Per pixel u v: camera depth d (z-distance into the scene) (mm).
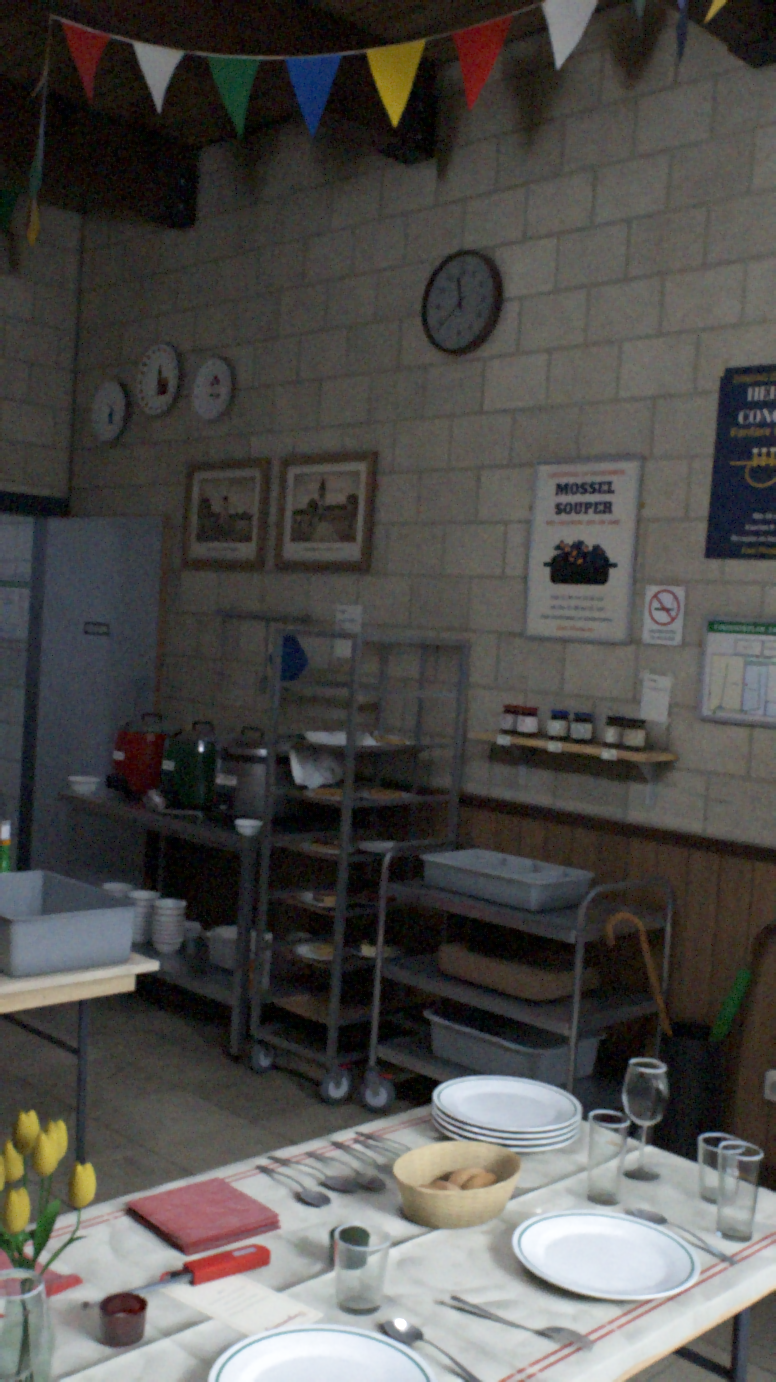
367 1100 4555
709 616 4226
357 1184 2184
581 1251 1976
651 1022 4368
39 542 6960
